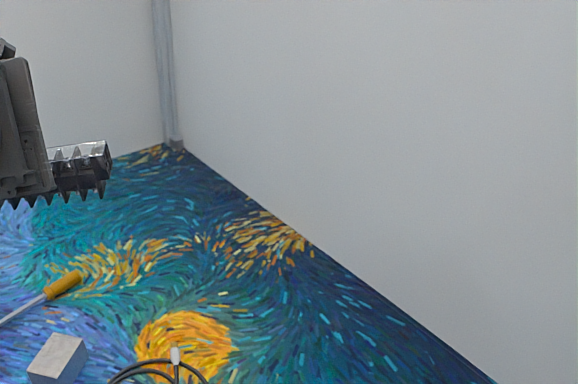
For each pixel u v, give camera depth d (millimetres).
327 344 709
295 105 782
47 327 766
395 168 655
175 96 1133
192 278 835
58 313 788
